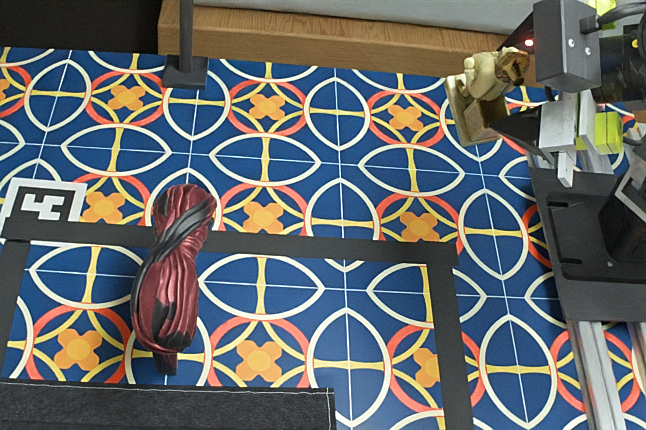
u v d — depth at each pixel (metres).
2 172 0.944
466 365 0.853
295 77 1.117
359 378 0.829
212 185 0.972
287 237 0.935
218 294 0.874
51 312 0.831
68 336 0.816
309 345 0.847
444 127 1.089
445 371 0.846
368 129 1.068
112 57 1.100
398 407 0.812
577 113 0.648
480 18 1.977
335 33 1.972
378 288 0.905
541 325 0.898
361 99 1.104
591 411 0.819
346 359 0.841
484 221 0.989
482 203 1.008
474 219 0.989
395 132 1.071
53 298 0.842
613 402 0.808
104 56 1.100
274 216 0.953
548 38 0.593
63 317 0.829
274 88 1.097
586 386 0.838
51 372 0.786
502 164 1.058
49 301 0.839
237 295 0.876
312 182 0.995
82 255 0.883
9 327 0.812
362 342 0.857
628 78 0.625
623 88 0.632
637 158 0.820
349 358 0.842
